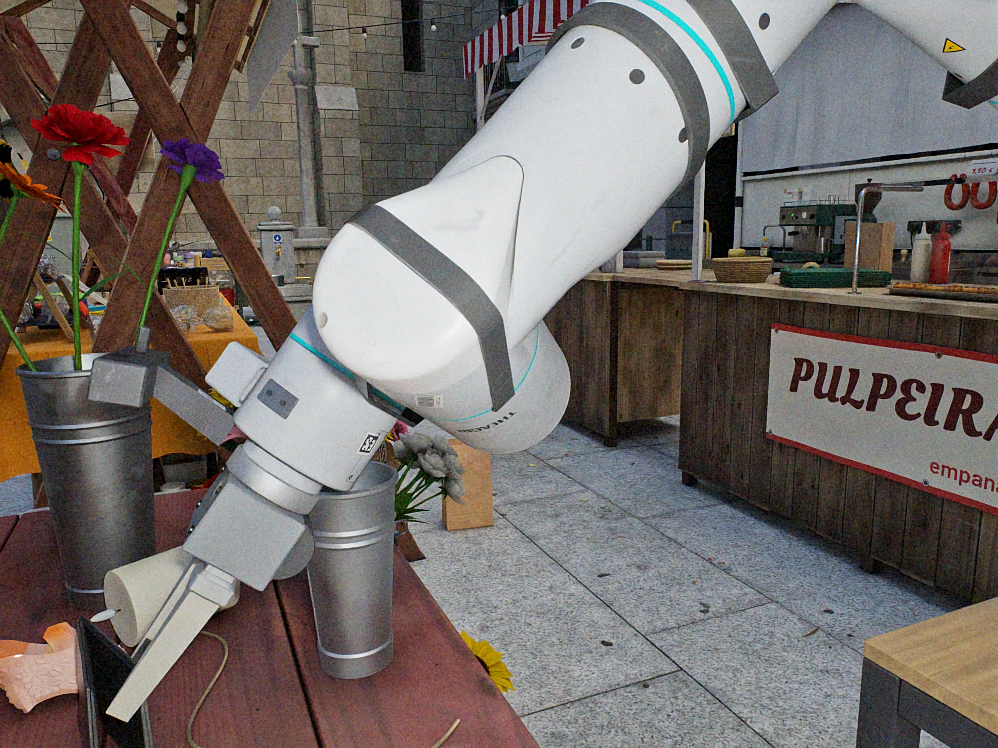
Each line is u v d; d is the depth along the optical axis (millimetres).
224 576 488
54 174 2129
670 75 367
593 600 2243
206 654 677
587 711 1726
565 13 3561
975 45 506
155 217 2053
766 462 2738
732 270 2894
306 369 495
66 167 2137
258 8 3523
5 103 2056
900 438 2199
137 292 2067
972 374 1977
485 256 353
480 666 650
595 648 1985
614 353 3735
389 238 360
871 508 2326
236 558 488
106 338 2057
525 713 1723
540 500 3086
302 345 558
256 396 506
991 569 1987
